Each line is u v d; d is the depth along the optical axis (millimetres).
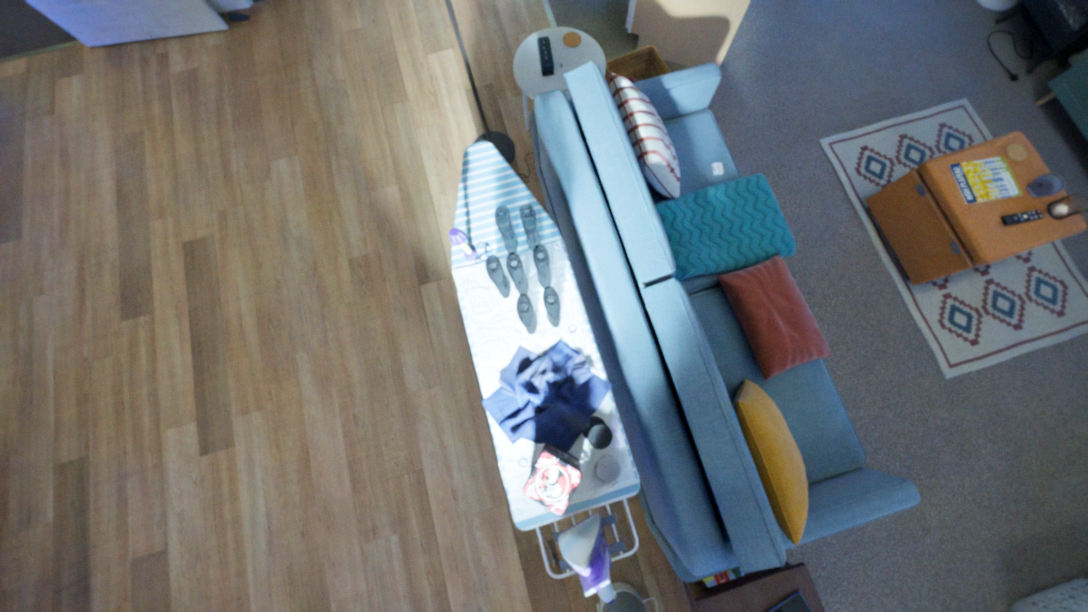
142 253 2152
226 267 2130
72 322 2066
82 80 2419
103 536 1828
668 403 1171
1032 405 1929
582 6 2518
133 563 1801
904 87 2358
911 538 1798
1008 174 1748
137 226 2189
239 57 2449
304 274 2116
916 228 1907
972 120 2292
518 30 2479
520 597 1757
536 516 1010
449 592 1764
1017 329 2010
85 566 1800
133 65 2441
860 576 1765
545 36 1776
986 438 1895
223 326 2054
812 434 1484
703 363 1125
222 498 1862
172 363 2011
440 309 2065
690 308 1157
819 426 1488
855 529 1809
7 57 2459
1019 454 1878
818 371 1541
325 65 2429
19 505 1862
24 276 2127
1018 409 1925
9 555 1813
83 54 2464
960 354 1982
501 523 1827
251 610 1754
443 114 2341
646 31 2283
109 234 2179
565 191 1351
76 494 1871
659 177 1492
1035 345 1988
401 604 1755
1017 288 2061
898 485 1298
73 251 2158
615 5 2518
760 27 2469
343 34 2483
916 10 2490
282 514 1843
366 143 2300
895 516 1820
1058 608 1616
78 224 2195
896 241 2028
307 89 2390
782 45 2436
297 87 2394
